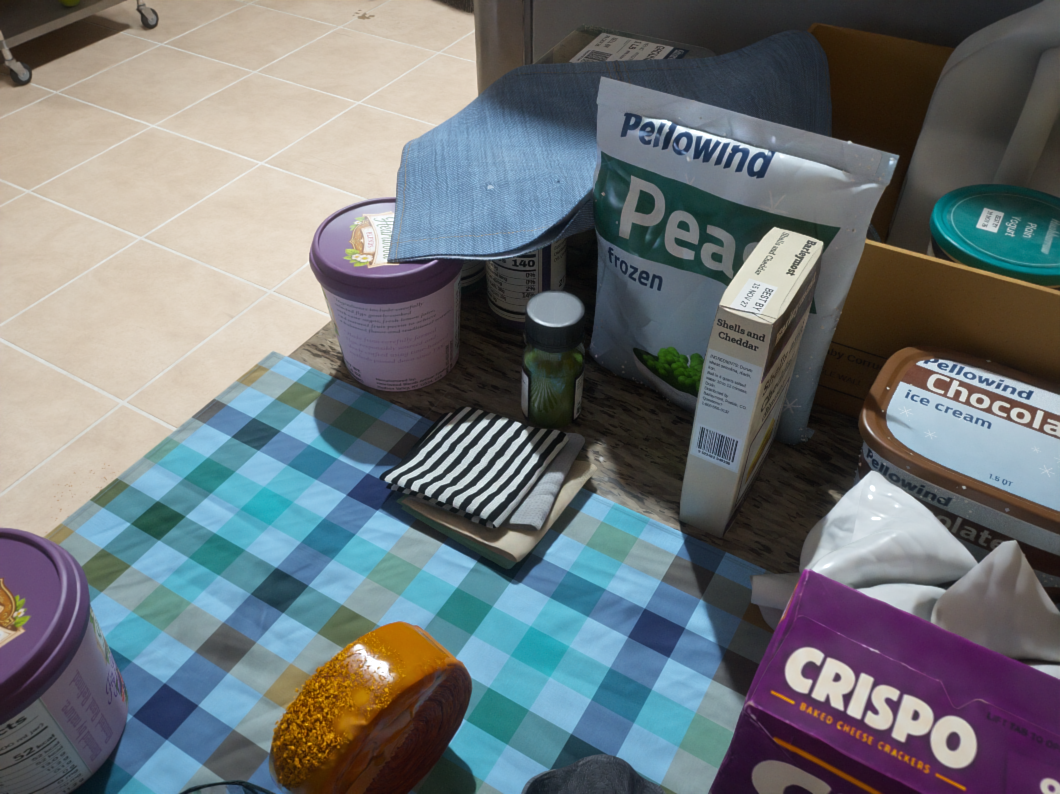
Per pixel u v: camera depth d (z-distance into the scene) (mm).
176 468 639
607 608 555
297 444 656
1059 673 465
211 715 505
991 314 567
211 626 547
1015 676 289
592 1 1014
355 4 3692
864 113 863
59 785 464
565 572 574
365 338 656
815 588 313
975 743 273
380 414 678
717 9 946
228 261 2391
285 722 410
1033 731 275
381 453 649
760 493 622
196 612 554
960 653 295
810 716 280
